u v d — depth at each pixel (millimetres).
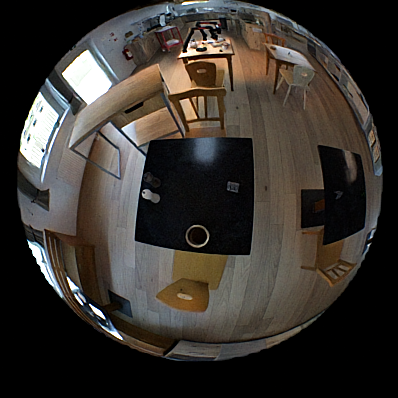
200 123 1982
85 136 1046
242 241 800
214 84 1570
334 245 834
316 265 845
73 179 1773
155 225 915
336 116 1641
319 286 999
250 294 1249
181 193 947
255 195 1590
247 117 1892
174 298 727
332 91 1810
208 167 966
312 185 1477
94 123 1022
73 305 709
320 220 1317
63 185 1621
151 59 3011
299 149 1635
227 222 848
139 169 1943
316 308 776
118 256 1636
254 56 2380
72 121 1661
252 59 2339
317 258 868
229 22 3923
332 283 430
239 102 1991
